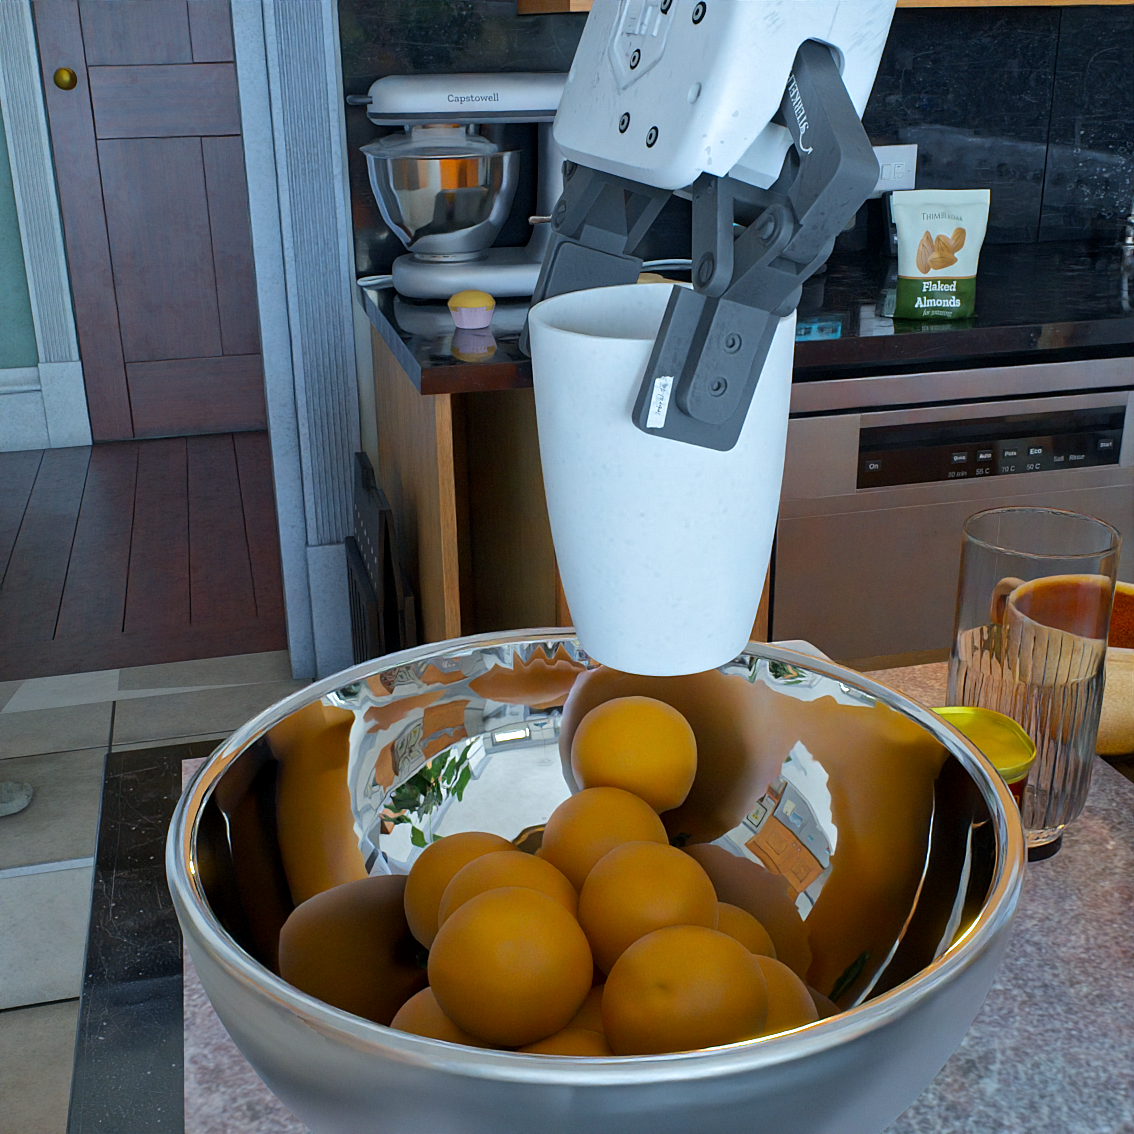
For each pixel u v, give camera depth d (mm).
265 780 525
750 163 382
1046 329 1842
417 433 1865
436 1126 364
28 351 3785
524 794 601
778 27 352
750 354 379
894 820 534
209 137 3699
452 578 1776
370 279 2224
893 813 535
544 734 605
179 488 3505
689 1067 349
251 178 2161
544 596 1905
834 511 1877
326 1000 506
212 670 2503
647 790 557
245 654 2566
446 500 1738
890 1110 396
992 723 622
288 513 2356
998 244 2494
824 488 1859
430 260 2066
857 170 337
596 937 479
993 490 1927
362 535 2095
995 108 2404
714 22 357
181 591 2859
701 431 390
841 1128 381
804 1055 356
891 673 858
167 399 3903
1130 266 2253
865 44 364
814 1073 361
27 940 1961
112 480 3576
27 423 3827
